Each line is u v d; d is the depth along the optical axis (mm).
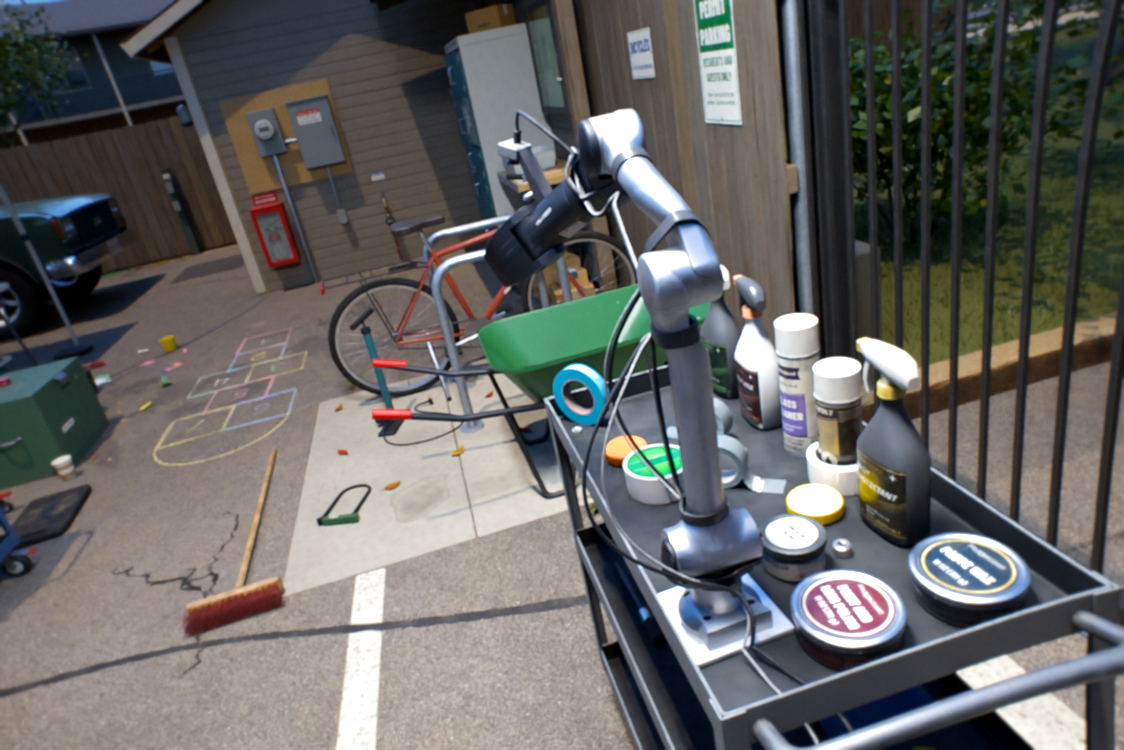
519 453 3128
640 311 3073
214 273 8635
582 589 2261
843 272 2586
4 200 5894
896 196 2006
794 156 2406
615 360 2589
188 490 3445
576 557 2410
